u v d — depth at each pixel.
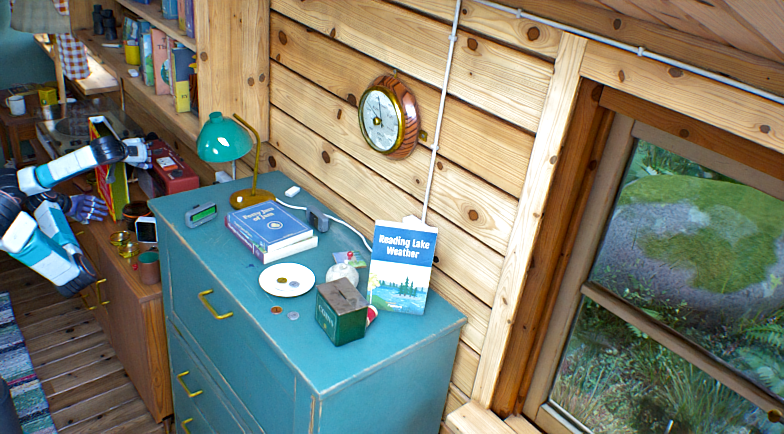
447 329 1.329
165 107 1.961
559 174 1.103
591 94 1.014
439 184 1.355
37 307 2.803
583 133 1.044
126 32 2.434
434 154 1.333
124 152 1.829
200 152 1.507
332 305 1.207
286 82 1.747
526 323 1.260
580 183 1.103
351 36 1.463
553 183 1.118
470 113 1.229
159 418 2.150
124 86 2.868
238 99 1.774
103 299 2.318
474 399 1.432
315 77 1.626
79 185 2.336
